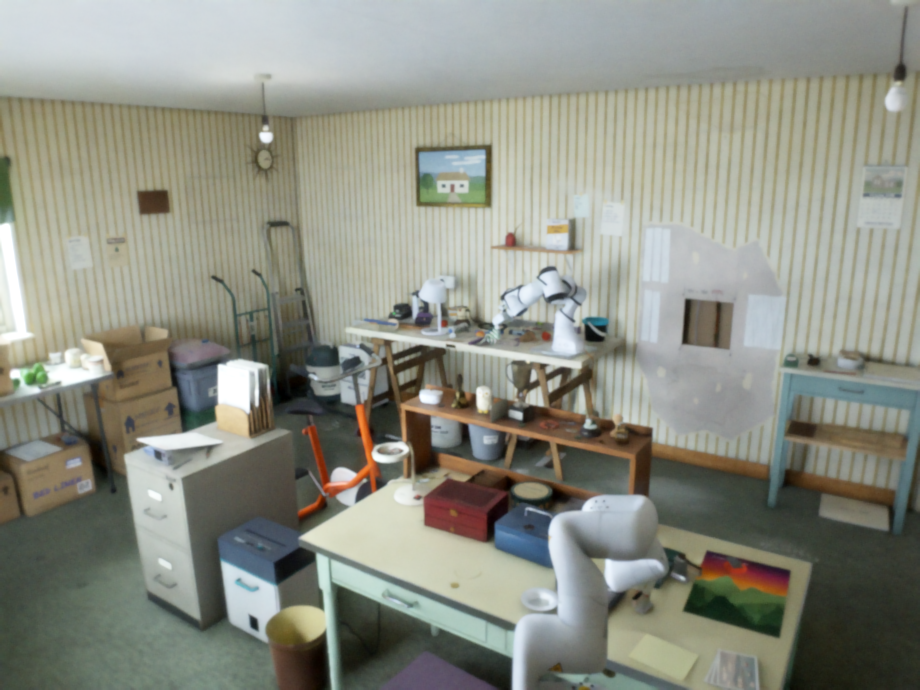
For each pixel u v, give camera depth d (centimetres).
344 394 549.7
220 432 305.6
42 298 413.2
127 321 464.2
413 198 514.7
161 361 437.6
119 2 192.5
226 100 439.8
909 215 340.9
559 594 113.4
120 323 459.9
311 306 601.9
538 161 451.1
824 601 290.3
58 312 422.8
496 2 204.1
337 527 215.2
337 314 585.9
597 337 430.5
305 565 267.4
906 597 290.5
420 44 268.2
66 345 429.8
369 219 543.2
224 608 285.2
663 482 410.4
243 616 273.0
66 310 427.0
